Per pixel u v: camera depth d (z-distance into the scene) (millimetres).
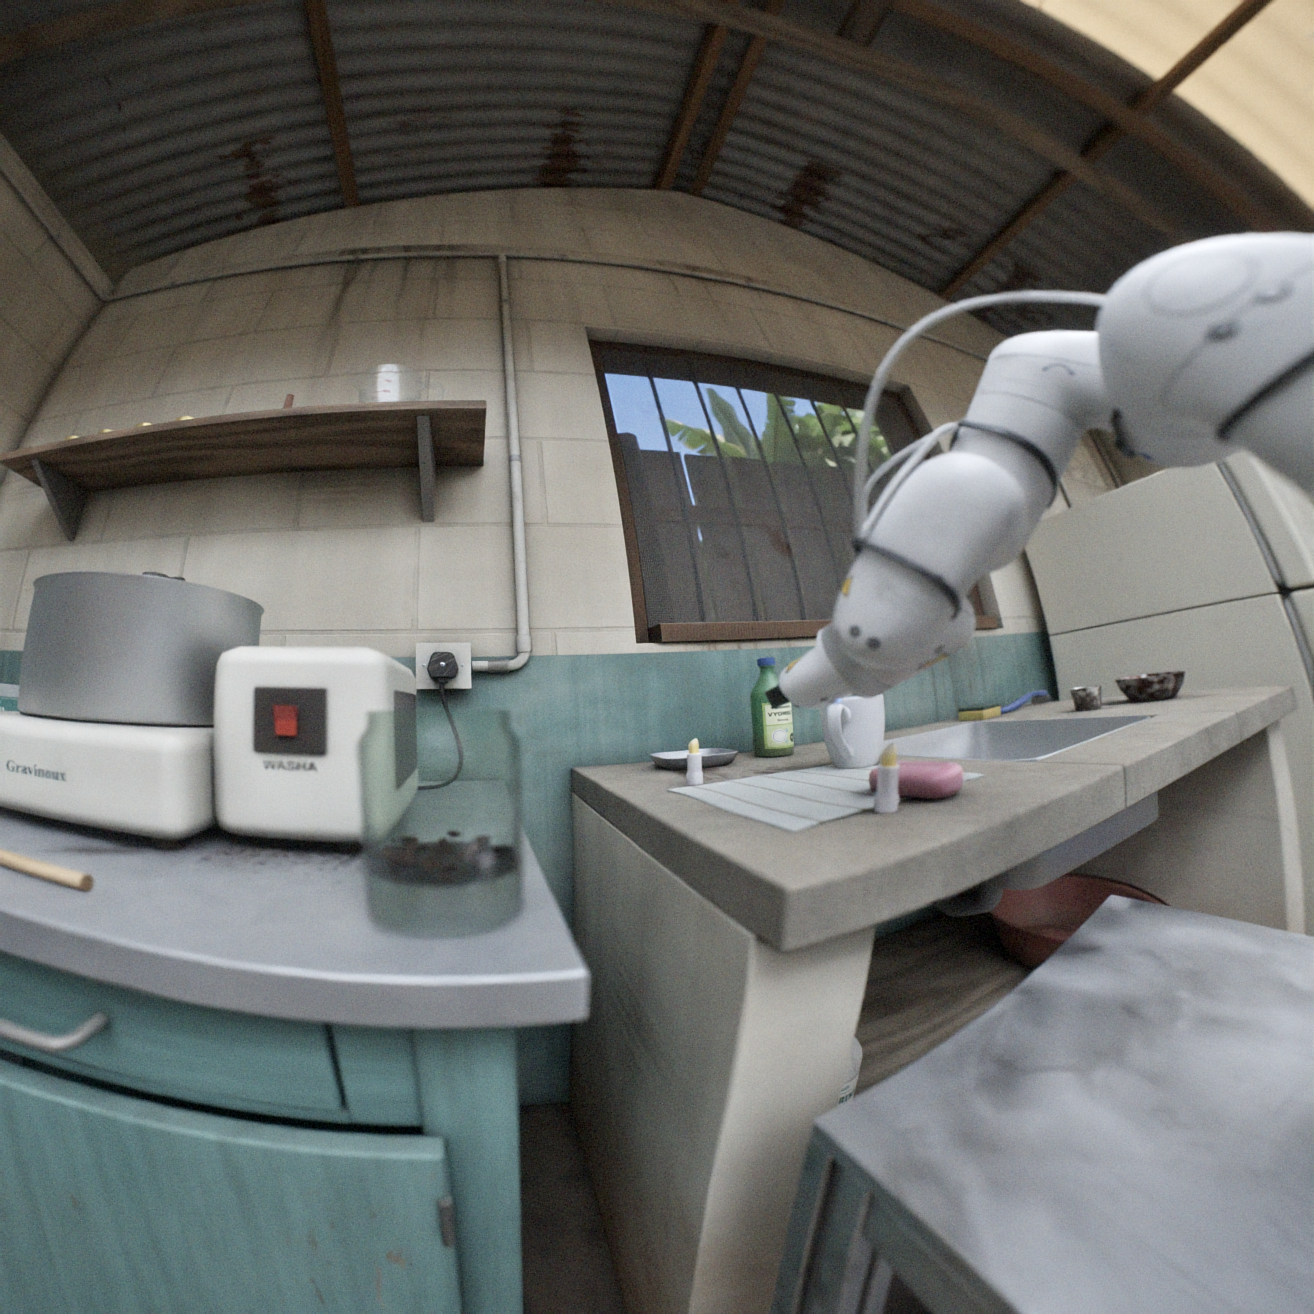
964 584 200
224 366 952
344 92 760
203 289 1045
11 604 767
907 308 1257
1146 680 430
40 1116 108
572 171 1264
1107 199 616
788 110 871
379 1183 118
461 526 861
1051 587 822
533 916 224
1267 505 317
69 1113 112
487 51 711
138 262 1113
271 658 358
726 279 1133
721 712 792
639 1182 227
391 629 803
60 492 753
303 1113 147
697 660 815
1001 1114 80
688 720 785
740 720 789
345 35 586
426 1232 106
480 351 986
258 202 1078
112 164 723
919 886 189
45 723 298
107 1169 101
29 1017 144
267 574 817
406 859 239
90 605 338
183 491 855
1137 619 586
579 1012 153
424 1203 115
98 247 979
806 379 1113
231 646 435
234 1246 91
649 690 796
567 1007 153
